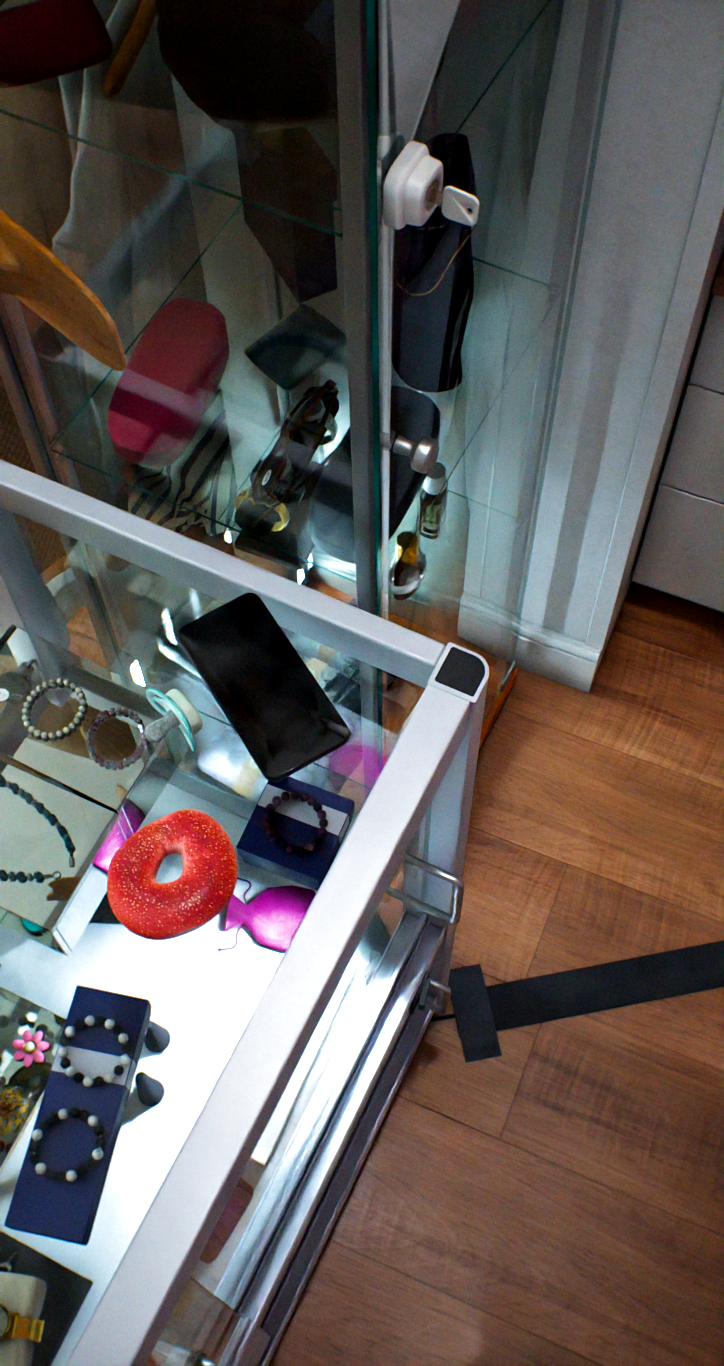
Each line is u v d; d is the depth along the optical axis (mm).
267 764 1005
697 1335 1630
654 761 1993
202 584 1123
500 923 1880
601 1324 1638
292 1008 926
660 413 1505
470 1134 1747
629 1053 1792
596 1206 1702
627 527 1697
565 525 1752
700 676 2058
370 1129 1678
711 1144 1735
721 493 1789
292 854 1234
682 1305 1646
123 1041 1153
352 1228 1696
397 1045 1716
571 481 1673
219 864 952
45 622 1386
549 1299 1653
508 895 1899
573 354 1489
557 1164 1727
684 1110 1755
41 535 1492
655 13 1122
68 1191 1103
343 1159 1652
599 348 1466
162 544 1111
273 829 1246
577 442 1608
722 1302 1647
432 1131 1750
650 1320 1639
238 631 1060
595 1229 1689
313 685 1035
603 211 1312
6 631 1313
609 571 1790
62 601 1923
